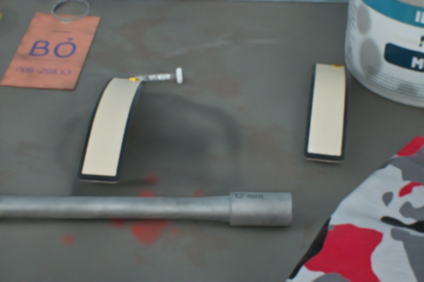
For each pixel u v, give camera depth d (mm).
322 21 588
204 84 524
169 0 607
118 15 589
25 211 417
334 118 465
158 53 551
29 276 396
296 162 466
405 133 488
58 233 418
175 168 460
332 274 394
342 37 571
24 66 534
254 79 529
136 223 425
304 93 518
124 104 468
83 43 557
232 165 463
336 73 504
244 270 401
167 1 606
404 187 447
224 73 534
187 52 553
